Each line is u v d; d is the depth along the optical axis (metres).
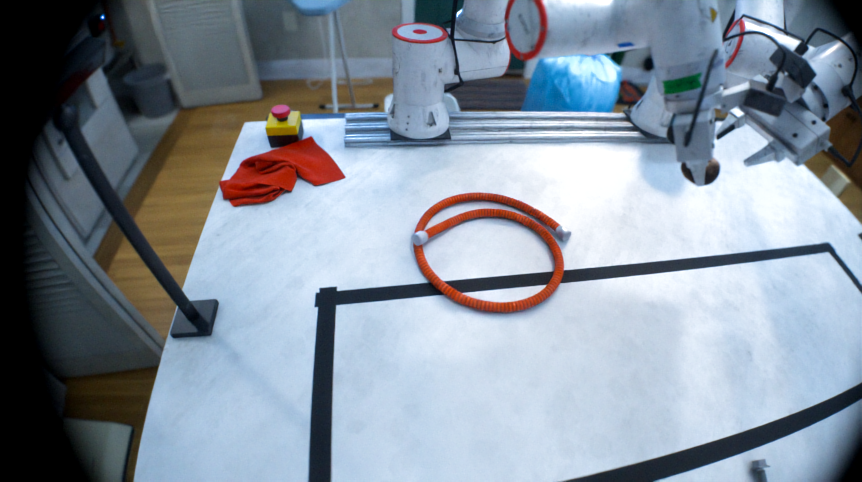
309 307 0.592
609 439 0.497
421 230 0.703
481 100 2.669
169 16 1.905
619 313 0.638
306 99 2.493
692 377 0.568
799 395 0.555
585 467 0.471
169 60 2.073
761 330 0.638
